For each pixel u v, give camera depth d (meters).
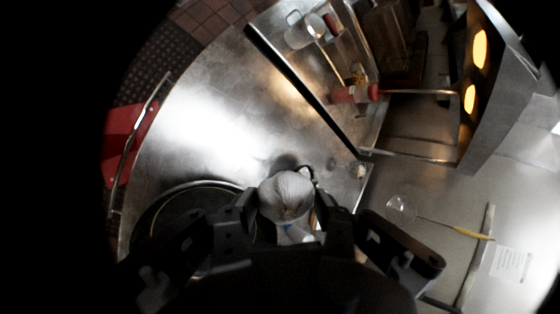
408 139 0.781
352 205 0.704
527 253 0.294
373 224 0.078
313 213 0.558
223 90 0.234
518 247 0.328
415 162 0.717
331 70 0.449
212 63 0.194
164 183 0.182
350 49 0.534
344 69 0.526
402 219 0.603
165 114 0.158
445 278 0.459
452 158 0.618
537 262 0.251
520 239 0.333
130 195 0.127
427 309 0.439
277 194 0.101
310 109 0.443
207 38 0.552
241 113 0.283
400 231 0.073
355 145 0.704
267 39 0.252
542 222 0.287
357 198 0.704
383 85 0.789
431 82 0.821
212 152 0.254
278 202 0.100
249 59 0.250
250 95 0.285
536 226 0.302
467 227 0.487
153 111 0.464
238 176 0.316
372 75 0.712
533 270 0.251
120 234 0.107
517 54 0.085
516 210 0.379
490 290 0.334
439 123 0.709
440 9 1.090
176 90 0.161
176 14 0.315
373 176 0.817
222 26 0.582
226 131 0.267
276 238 0.352
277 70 0.314
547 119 0.299
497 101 0.170
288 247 0.054
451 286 0.432
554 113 0.249
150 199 0.161
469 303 0.360
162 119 0.156
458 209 0.534
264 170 0.372
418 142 0.744
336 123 0.551
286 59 0.312
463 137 0.499
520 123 0.438
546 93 0.094
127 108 0.327
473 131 0.480
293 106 0.390
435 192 0.616
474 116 0.491
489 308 0.303
